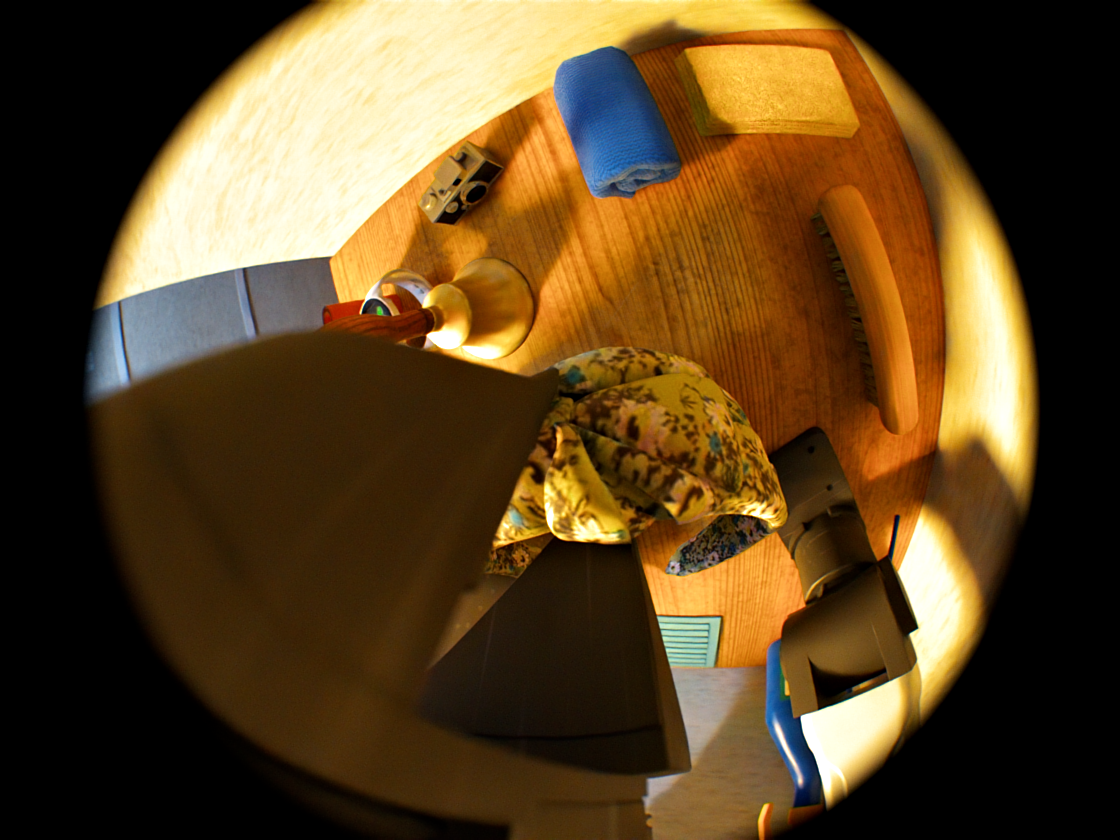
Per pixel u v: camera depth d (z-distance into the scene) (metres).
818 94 0.076
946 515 0.109
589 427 0.071
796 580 0.219
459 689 0.053
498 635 0.064
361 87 0.091
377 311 0.196
